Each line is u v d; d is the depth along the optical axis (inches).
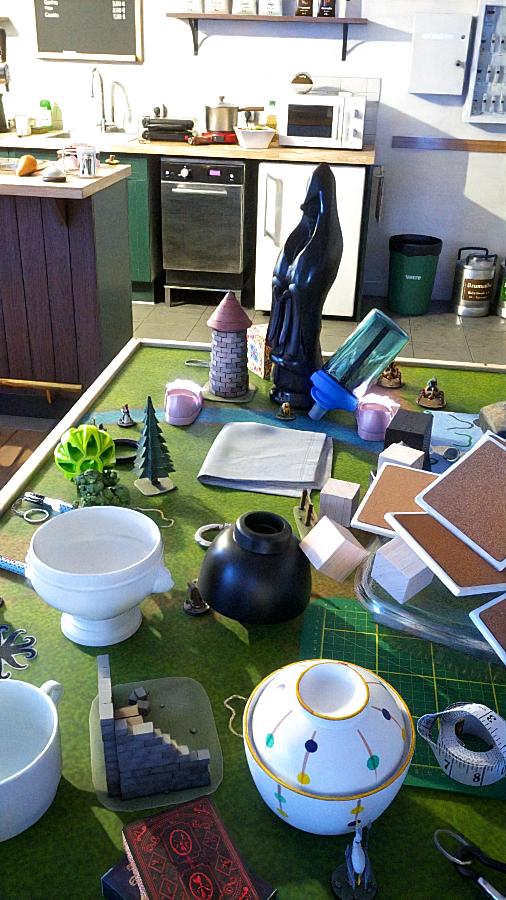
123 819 22.31
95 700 26.21
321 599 31.32
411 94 181.33
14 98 193.04
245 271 188.14
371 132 185.67
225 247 178.66
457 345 169.47
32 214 115.69
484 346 169.41
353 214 170.18
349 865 19.99
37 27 185.02
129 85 188.26
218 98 186.89
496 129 182.13
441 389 51.83
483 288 185.05
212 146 172.55
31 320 123.00
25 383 122.90
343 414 47.77
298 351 46.12
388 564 26.59
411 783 23.54
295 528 36.19
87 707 26.03
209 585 28.86
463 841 21.91
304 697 21.27
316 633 29.48
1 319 123.60
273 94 184.92
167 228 178.53
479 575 26.06
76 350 124.22
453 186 188.70
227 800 22.98
